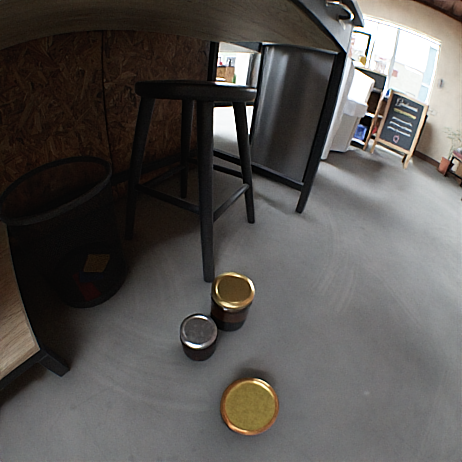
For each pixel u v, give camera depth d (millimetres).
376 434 274
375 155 2099
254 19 362
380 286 607
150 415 295
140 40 532
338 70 535
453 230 1021
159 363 379
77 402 272
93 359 351
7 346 203
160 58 632
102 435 239
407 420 283
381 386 362
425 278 653
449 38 1491
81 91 486
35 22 159
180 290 527
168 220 740
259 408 257
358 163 1662
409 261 722
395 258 727
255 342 444
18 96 329
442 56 1805
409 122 1771
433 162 2821
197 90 337
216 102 1076
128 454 226
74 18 231
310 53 707
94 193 323
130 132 709
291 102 853
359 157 1843
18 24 124
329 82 769
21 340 223
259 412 252
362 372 393
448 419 244
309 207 931
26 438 154
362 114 1417
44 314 391
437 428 237
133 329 425
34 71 329
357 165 1605
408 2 1566
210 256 522
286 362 412
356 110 1208
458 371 349
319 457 253
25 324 247
